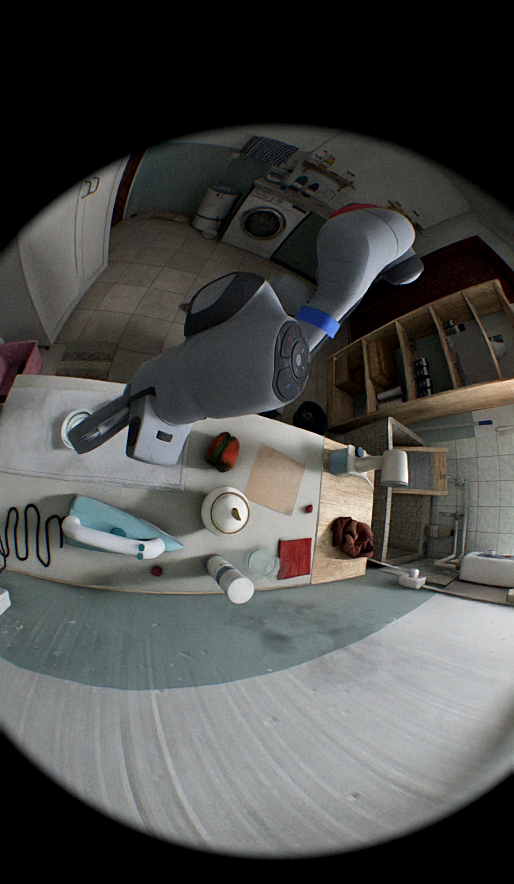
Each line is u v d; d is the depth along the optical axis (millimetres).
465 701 132
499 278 548
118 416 194
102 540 301
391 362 1480
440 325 984
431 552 1220
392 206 725
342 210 146
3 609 132
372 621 448
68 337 825
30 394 282
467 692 147
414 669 246
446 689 174
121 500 434
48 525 330
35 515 310
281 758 110
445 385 1196
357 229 134
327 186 687
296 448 683
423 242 990
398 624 420
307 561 689
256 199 792
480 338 877
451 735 86
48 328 593
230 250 1418
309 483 706
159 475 480
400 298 1557
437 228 739
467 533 1022
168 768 70
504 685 116
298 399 1786
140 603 403
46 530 322
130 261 937
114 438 422
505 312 601
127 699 143
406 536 1266
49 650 143
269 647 338
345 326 2198
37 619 184
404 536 1278
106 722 94
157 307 1155
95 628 254
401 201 609
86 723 76
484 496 950
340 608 531
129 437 198
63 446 352
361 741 125
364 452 715
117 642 245
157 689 181
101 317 938
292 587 684
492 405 874
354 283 208
